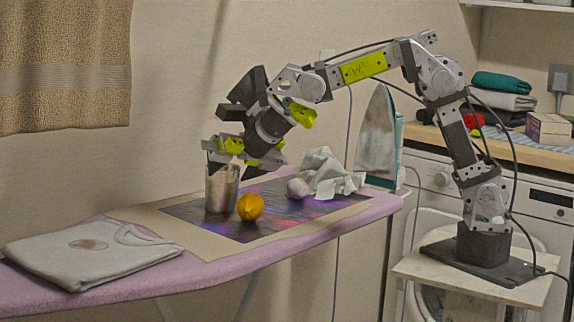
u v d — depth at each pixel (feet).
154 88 4.740
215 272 3.542
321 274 6.613
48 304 3.043
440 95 4.096
